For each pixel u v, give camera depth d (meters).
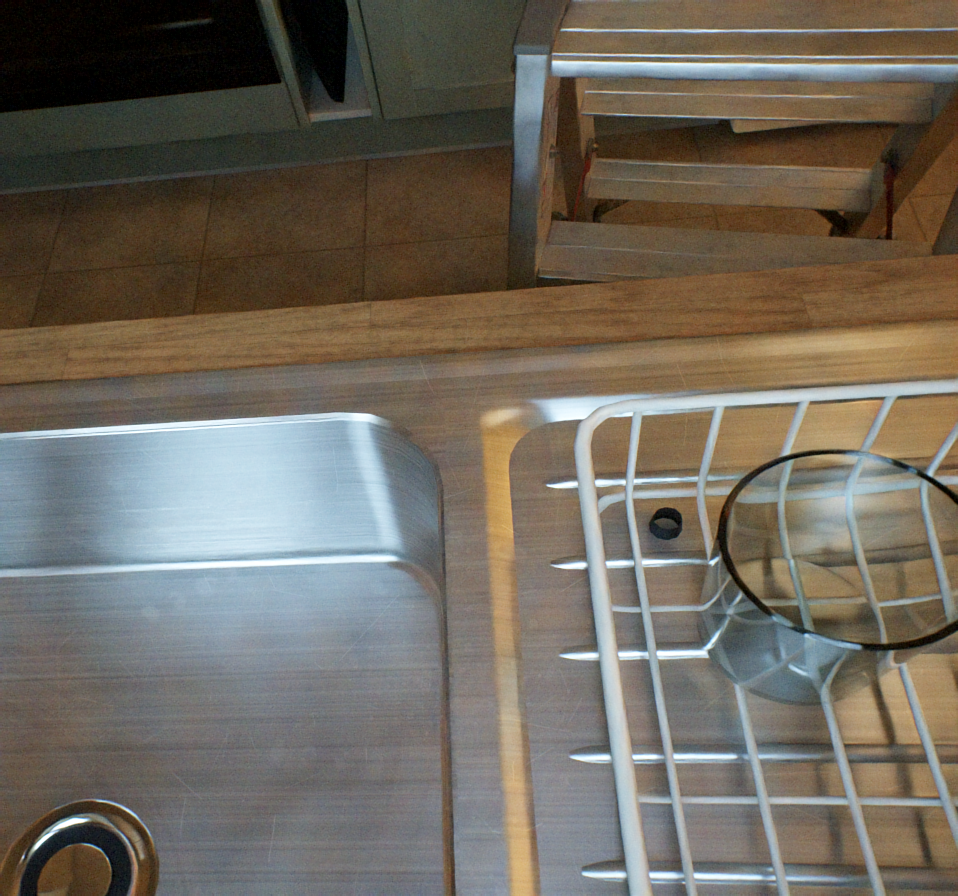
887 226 1.153
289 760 0.556
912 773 0.360
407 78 1.668
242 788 0.551
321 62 1.741
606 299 0.503
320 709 0.570
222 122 1.762
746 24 0.844
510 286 1.014
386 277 1.733
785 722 0.376
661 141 1.826
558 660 0.402
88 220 1.940
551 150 0.944
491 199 1.806
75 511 0.580
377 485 0.540
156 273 1.826
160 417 0.499
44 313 1.809
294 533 0.600
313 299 1.729
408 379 0.489
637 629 0.405
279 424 0.490
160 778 0.561
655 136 1.836
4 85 1.668
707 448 0.384
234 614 0.613
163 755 0.568
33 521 0.592
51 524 0.596
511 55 1.632
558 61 0.855
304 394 0.493
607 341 0.487
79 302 1.812
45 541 0.617
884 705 0.374
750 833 0.356
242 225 1.866
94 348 0.536
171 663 0.600
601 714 0.387
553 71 0.862
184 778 0.559
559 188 1.796
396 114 1.740
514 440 0.466
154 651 0.606
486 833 0.363
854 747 0.365
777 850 0.335
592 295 0.505
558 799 0.372
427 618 0.592
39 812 0.560
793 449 0.442
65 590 0.641
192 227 1.884
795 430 0.370
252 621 0.608
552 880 0.357
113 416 0.504
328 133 1.863
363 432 0.492
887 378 0.449
